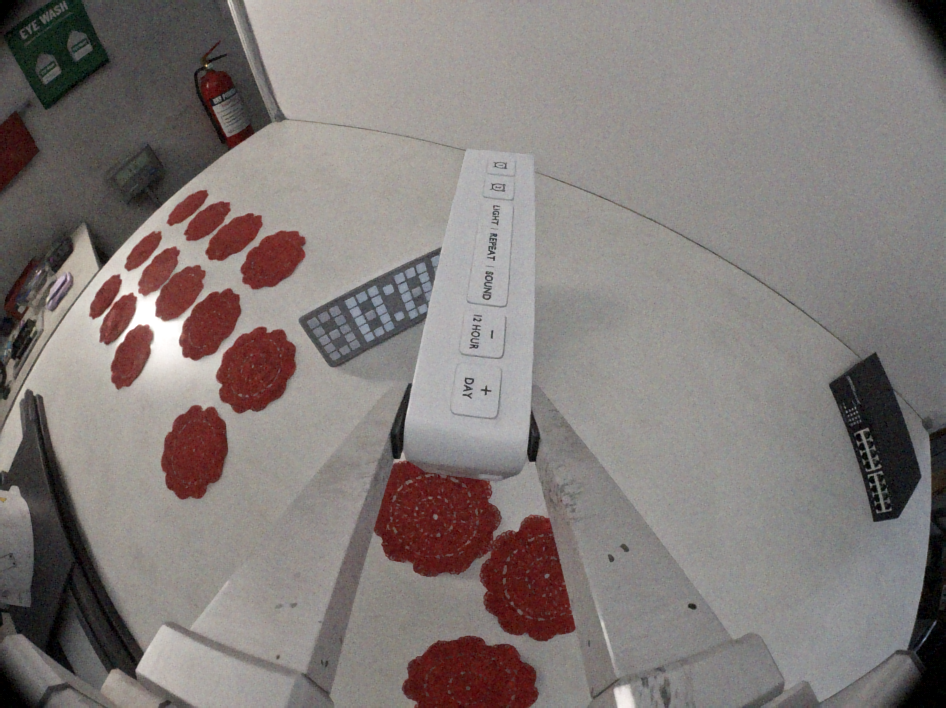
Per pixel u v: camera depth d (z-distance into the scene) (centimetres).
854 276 24.0
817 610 15.2
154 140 82.0
